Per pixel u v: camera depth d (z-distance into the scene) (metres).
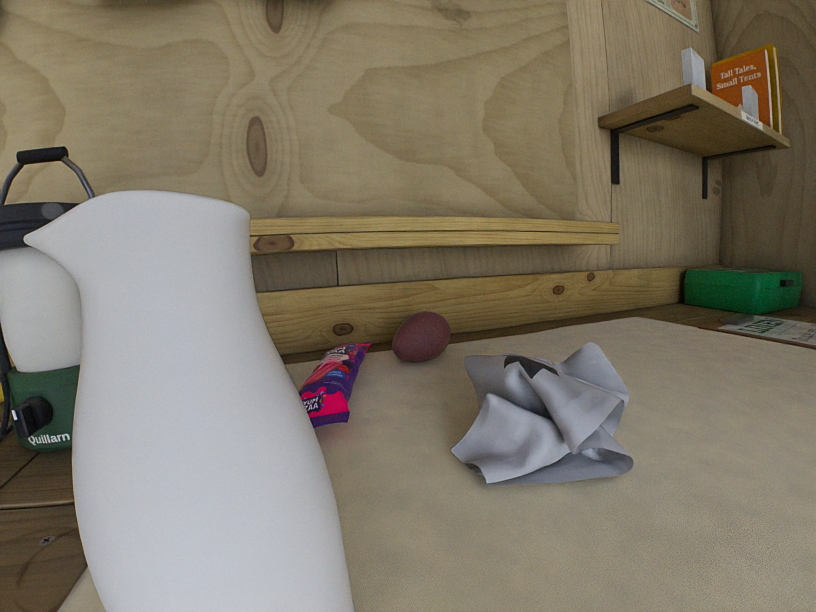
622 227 0.662
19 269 0.186
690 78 0.447
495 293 0.550
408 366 0.390
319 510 0.059
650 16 0.616
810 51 0.517
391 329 0.498
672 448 0.194
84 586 0.106
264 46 0.384
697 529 0.129
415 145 0.474
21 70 0.287
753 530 0.120
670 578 0.108
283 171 0.421
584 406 0.174
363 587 0.120
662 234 0.714
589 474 0.171
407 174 0.477
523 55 0.509
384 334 0.496
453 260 0.539
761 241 0.714
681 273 0.729
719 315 0.582
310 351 0.463
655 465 0.180
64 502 0.155
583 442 0.172
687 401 0.255
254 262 0.440
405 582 0.122
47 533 0.130
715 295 0.641
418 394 0.310
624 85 0.612
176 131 0.368
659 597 0.101
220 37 0.364
